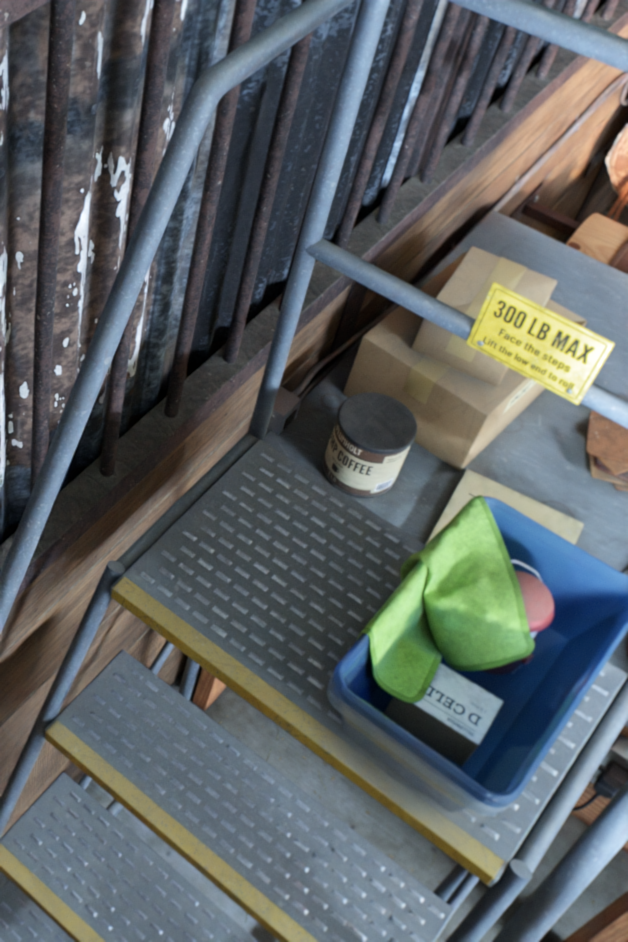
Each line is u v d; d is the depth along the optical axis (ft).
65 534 5.612
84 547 5.957
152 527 5.369
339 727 4.696
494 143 7.783
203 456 6.666
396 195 6.926
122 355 5.138
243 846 5.210
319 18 3.589
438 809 4.478
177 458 6.325
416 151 7.254
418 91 6.400
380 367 6.893
